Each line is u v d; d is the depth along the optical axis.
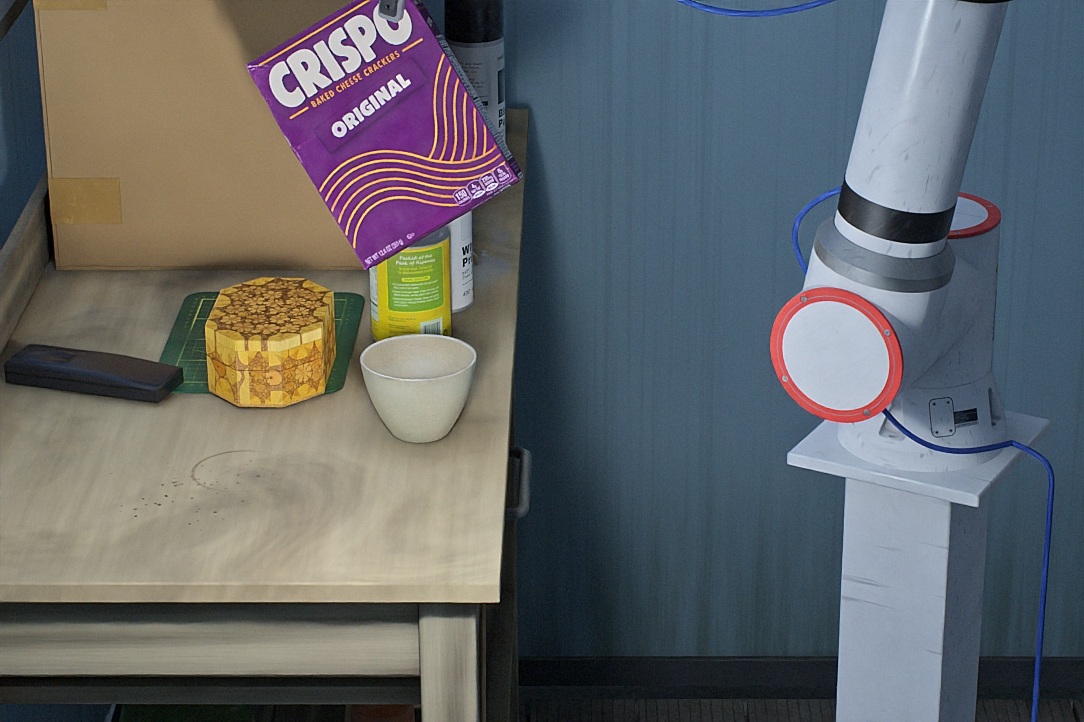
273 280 2.496
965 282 2.264
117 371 2.413
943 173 2.114
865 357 2.166
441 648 2.135
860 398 2.181
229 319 2.409
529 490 2.395
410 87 2.381
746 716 3.625
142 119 2.644
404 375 2.369
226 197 2.675
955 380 2.318
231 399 2.396
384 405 2.302
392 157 2.385
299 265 2.702
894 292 2.145
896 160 2.107
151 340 2.539
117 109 2.640
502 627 3.279
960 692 2.477
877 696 2.458
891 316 2.153
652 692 3.711
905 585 2.401
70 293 2.650
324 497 2.229
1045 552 2.373
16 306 2.571
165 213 2.682
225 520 2.191
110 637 2.146
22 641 2.148
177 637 2.145
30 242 2.636
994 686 3.702
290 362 2.379
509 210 2.861
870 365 2.166
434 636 2.131
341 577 2.099
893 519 2.384
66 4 2.599
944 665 2.420
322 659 2.152
